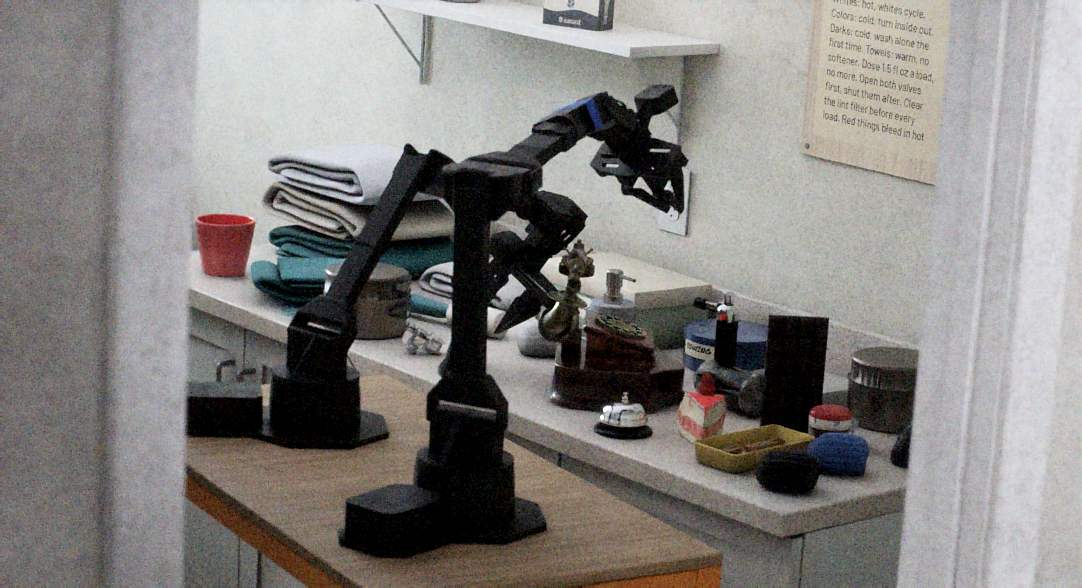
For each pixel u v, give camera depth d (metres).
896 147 4.040
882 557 3.574
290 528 3.155
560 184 4.628
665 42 4.255
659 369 3.871
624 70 4.483
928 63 3.978
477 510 3.196
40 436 1.726
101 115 1.714
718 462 3.584
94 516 1.770
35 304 1.705
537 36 4.330
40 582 1.747
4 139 1.663
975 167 2.447
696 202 4.382
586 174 4.576
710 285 4.279
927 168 3.998
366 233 3.628
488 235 3.172
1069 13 2.410
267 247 4.767
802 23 4.172
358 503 3.105
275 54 5.236
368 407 3.731
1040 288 2.460
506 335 4.253
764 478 3.500
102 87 1.710
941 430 2.505
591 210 4.575
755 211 4.284
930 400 2.526
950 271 2.494
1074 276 2.513
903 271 4.062
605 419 3.713
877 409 3.843
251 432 3.522
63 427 1.739
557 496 3.387
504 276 4.004
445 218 4.647
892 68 4.032
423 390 3.945
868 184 4.099
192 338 4.466
